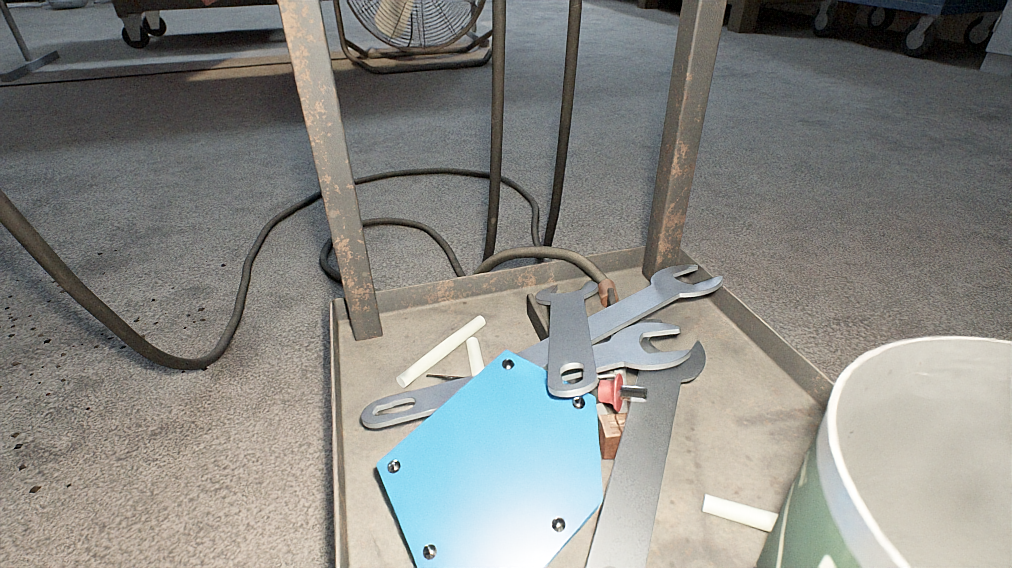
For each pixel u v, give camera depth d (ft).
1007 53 5.608
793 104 4.973
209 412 1.921
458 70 6.343
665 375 1.291
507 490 1.019
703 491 1.153
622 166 3.783
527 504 1.005
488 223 1.978
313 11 1.105
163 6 7.563
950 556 0.897
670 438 1.272
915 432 0.803
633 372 1.460
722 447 1.248
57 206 3.381
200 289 2.577
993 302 2.391
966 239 2.858
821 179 3.541
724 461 1.215
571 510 0.997
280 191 3.519
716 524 1.089
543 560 0.953
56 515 1.592
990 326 2.252
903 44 6.586
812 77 5.799
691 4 1.356
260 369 2.104
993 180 3.484
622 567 0.950
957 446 0.799
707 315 1.664
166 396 1.990
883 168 3.679
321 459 1.744
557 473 1.034
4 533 1.547
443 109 5.017
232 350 2.201
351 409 1.364
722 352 1.521
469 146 4.173
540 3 11.465
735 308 1.601
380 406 1.257
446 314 1.690
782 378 1.432
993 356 0.709
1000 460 0.780
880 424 0.793
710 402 1.364
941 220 3.040
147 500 1.629
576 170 3.736
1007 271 2.596
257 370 2.099
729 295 1.619
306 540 1.514
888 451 0.831
